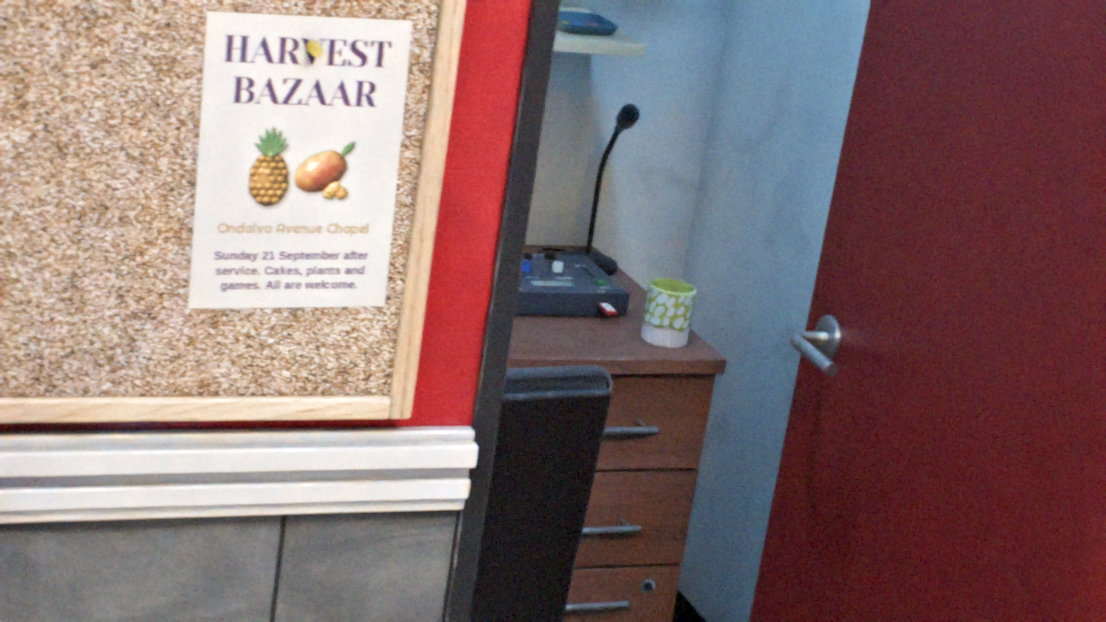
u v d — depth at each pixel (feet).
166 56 4.878
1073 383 7.823
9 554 5.240
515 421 9.528
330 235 5.175
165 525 5.363
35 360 5.024
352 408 5.346
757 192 12.816
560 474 9.780
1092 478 7.703
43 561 5.279
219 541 5.434
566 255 12.632
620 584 12.111
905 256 8.960
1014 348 8.185
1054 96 7.980
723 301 13.211
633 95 13.164
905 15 9.011
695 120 13.384
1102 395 7.658
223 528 5.425
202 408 5.199
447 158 5.284
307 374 5.290
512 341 11.492
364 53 5.043
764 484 12.699
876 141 9.213
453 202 5.333
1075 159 7.845
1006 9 8.296
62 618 5.352
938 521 8.672
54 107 4.828
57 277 4.971
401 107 5.124
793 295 12.396
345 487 5.442
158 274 5.057
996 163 8.332
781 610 9.950
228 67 4.935
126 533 5.332
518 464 9.644
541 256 12.540
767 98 12.714
